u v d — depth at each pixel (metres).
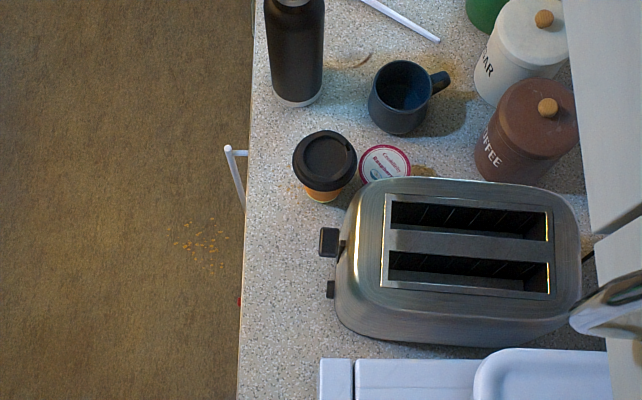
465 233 0.769
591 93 0.322
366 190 0.709
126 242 1.808
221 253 1.805
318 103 0.951
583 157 0.331
